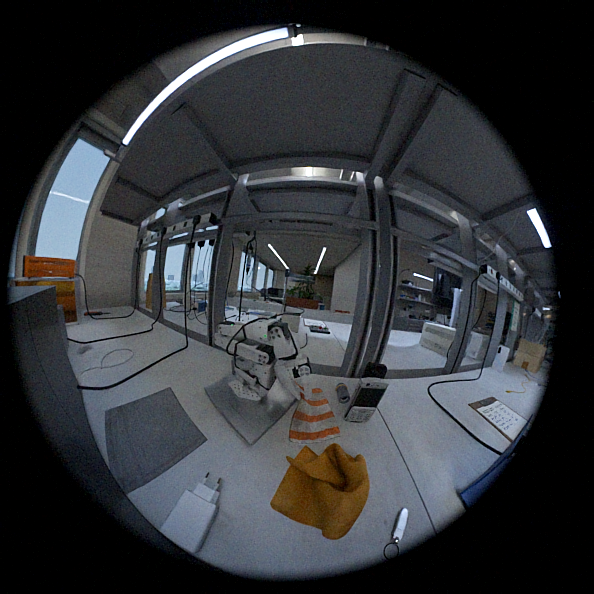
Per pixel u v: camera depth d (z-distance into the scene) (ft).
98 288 1.978
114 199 0.808
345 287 13.250
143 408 0.386
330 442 0.483
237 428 0.510
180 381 0.778
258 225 1.498
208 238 1.787
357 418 0.590
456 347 0.882
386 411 0.645
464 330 0.781
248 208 2.146
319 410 0.738
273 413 0.669
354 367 1.258
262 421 0.593
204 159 0.870
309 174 4.192
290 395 0.862
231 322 0.890
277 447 0.456
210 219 1.232
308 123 0.500
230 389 0.812
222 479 0.227
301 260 19.027
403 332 3.407
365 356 1.303
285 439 0.514
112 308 1.640
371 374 0.767
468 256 0.712
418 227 1.412
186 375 0.874
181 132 0.415
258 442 0.475
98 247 1.681
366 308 1.206
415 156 0.410
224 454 0.358
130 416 0.285
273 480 0.267
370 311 1.119
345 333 2.969
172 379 0.761
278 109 0.381
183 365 0.990
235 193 1.341
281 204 1.971
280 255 17.682
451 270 0.984
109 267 2.324
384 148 0.477
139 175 0.688
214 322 1.502
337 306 15.901
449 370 0.896
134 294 2.275
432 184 0.542
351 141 0.586
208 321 1.509
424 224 1.258
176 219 2.116
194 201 1.729
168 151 0.572
